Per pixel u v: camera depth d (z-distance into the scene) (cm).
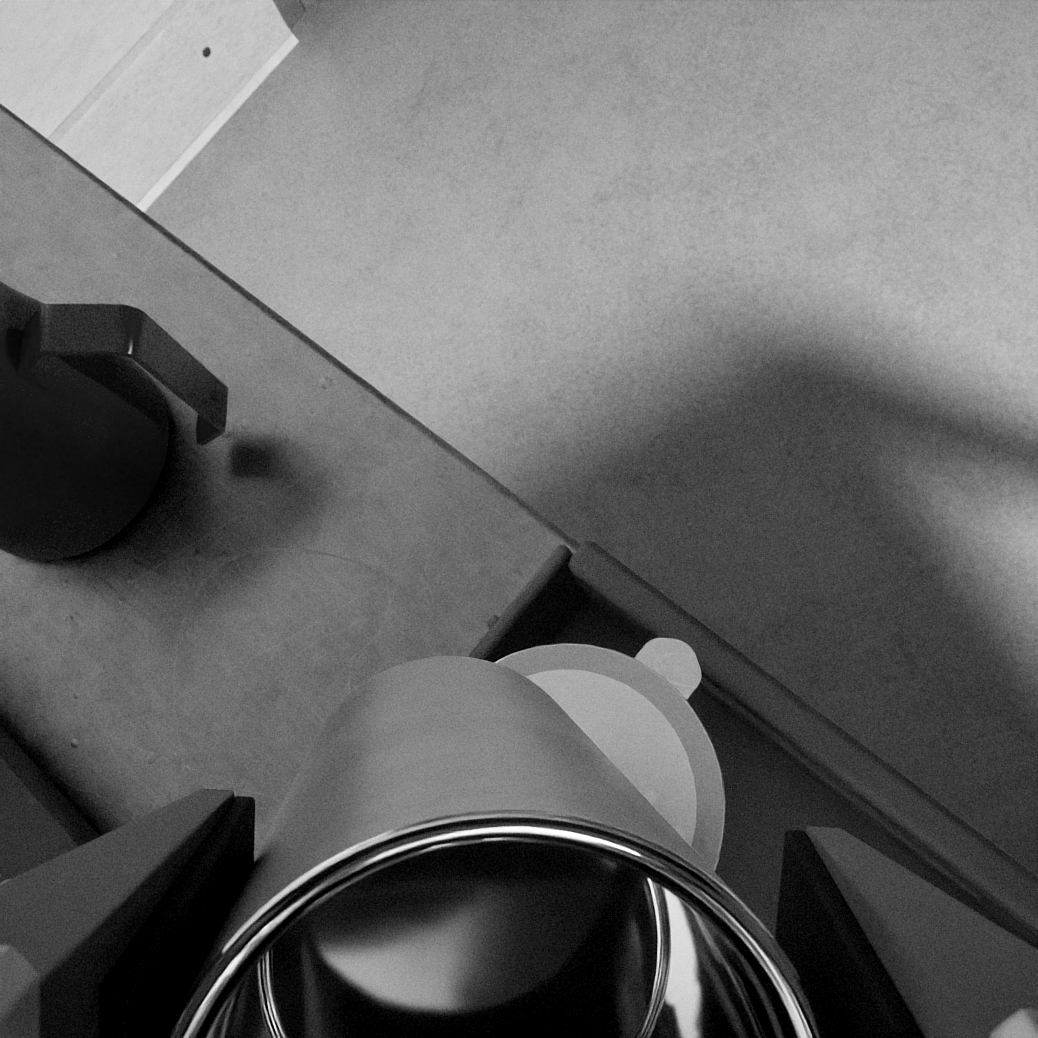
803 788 32.0
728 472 123.9
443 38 151.8
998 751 109.1
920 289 125.8
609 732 25.8
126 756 37.4
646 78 142.7
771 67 139.2
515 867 11.4
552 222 138.9
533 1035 11.4
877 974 7.5
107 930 7.0
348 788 9.2
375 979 11.3
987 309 123.4
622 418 128.6
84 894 7.3
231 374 41.2
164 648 38.3
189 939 8.1
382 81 151.7
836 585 117.5
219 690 37.4
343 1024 11.2
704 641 29.4
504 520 37.1
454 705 12.1
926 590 115.3
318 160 149.9
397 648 36.5
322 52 155.7
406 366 137.0
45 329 32.2
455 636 36.2
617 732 25.8
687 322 130.7
